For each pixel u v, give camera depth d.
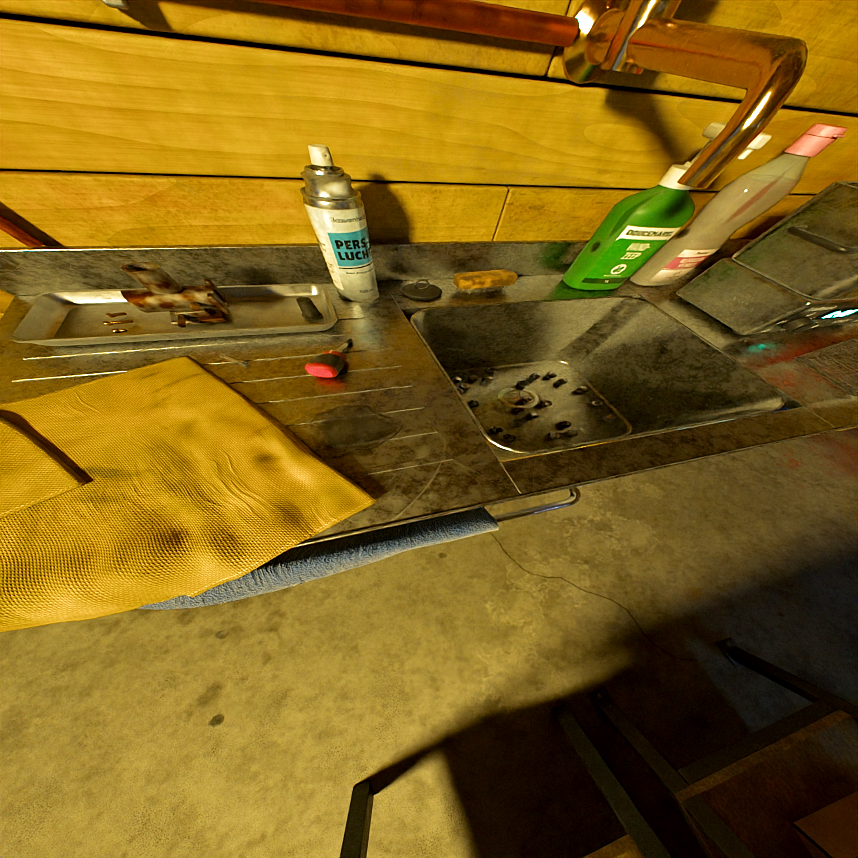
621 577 0.940
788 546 1.051
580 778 0.673
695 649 0.841
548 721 0.725
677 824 0.644
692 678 0.800
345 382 0.300
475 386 0.596
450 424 0.279
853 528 1.116
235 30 0.191
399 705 0.719
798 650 0.861
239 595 0.250
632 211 0.330
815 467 1.278
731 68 0.164
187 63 0.200
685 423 0.446
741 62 0.159
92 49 0.187
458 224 0.368
